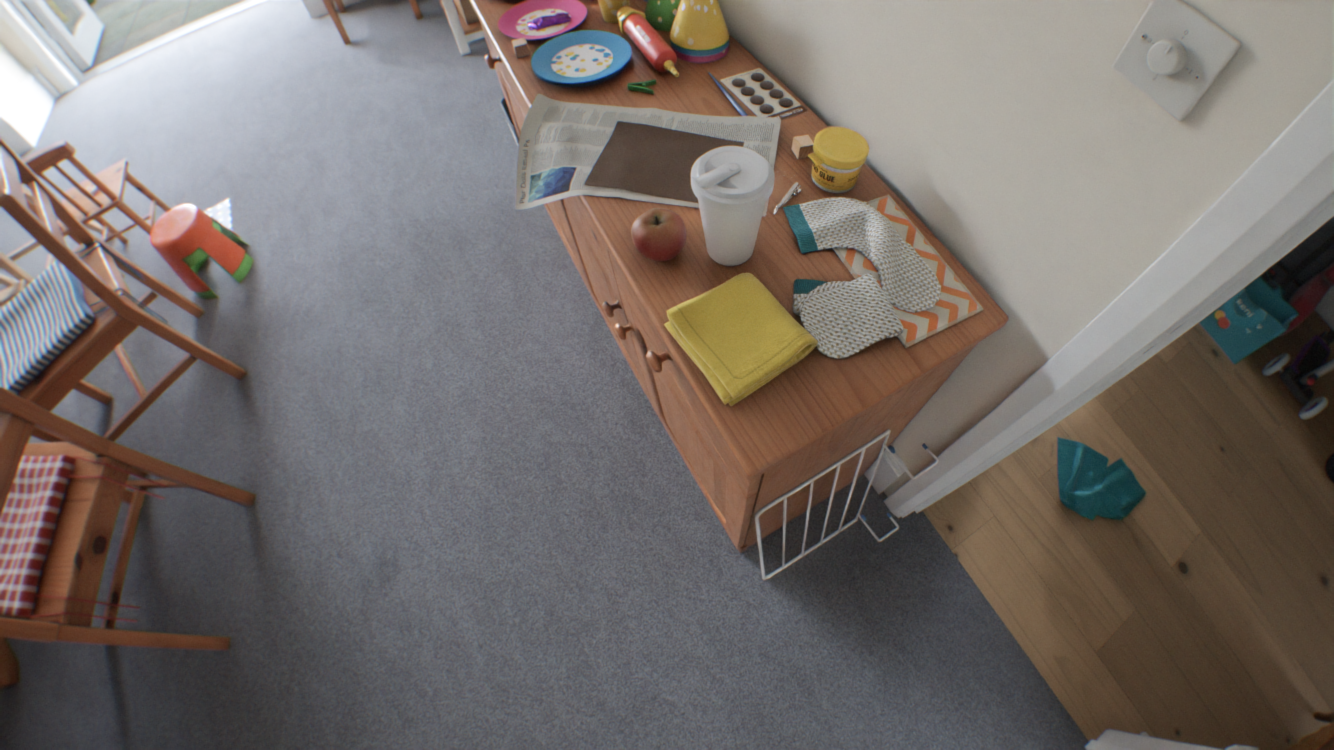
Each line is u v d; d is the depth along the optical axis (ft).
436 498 4.208
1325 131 1.013
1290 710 3.879
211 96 6.514
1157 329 1.721
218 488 3.554
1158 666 4.070
